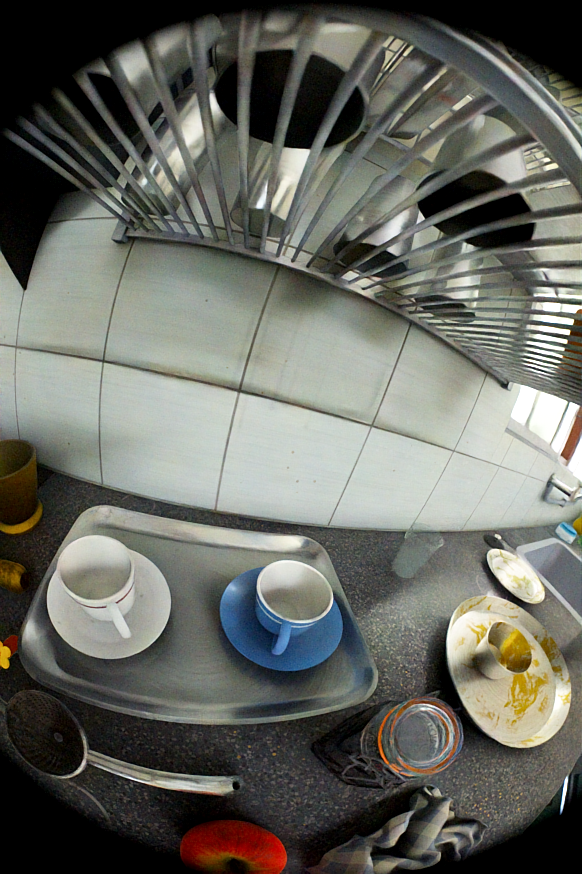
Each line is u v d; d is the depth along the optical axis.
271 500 0.388
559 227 0.132
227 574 0.271
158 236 0.189
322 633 0.220
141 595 0.186
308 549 0.350
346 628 0.236
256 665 0.174
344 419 0.360
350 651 0.211
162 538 0.277
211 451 0.333
